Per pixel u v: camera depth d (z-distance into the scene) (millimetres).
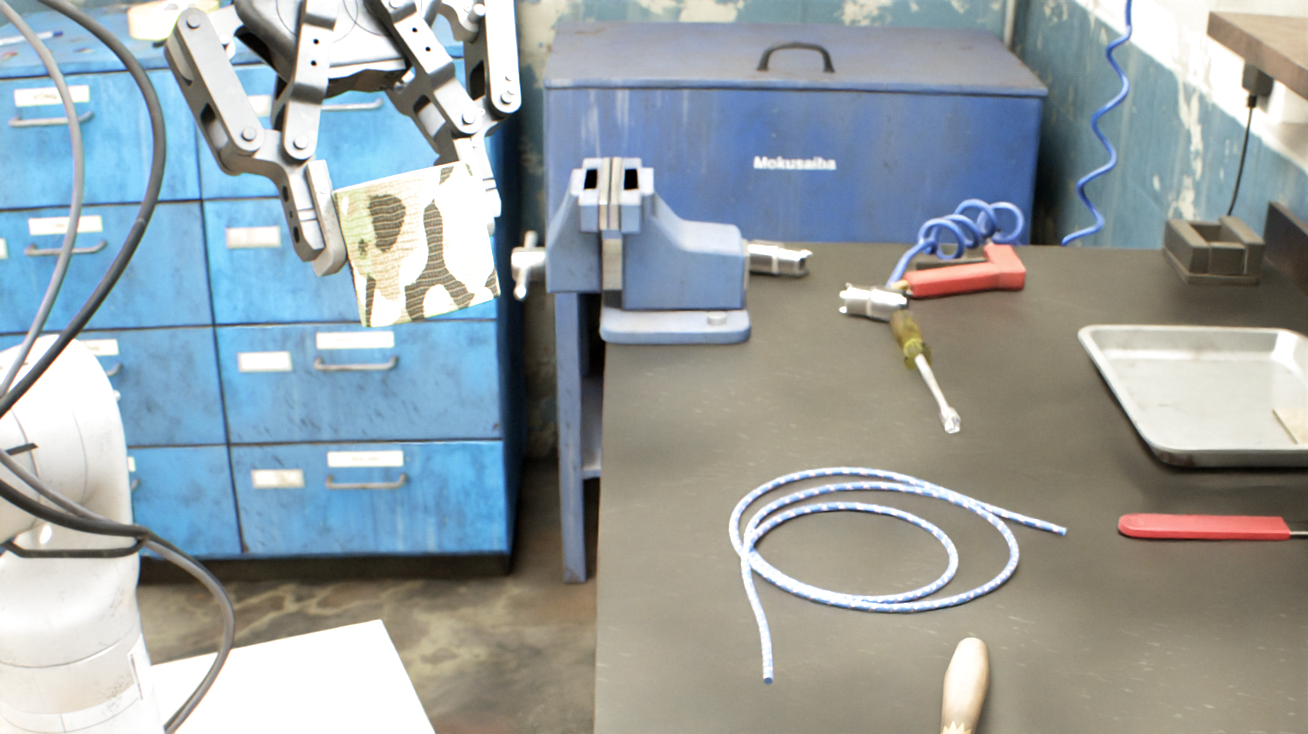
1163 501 1192
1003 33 2871
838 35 2678
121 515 788
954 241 2528
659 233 1384
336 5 546
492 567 2719
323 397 2469
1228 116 1884
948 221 1586
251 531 2559
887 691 949
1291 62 1267
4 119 2157
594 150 2364
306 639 1132
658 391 1303
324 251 545
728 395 1304
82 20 721
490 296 557
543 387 3065
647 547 1078
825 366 1370
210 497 2517
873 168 2449
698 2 2756
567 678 2479
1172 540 1139
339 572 2675
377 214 530
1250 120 1659
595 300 2997
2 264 2263
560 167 2368
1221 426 1315
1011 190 2501
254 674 1087
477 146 585
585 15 2734
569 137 2348
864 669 968
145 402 2418
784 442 1234
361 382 2468
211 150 539
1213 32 1441
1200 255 1614
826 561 1078
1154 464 1246
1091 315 1526
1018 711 940
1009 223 2527
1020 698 952
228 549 2567
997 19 2856
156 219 2280
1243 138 1839
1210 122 1946
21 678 782
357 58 557
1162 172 2135
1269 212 1714
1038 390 1357
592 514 2949
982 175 2482
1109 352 1431
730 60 2453
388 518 2590
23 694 787
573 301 2487
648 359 1360
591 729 2367
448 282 542
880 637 1000
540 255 1407
